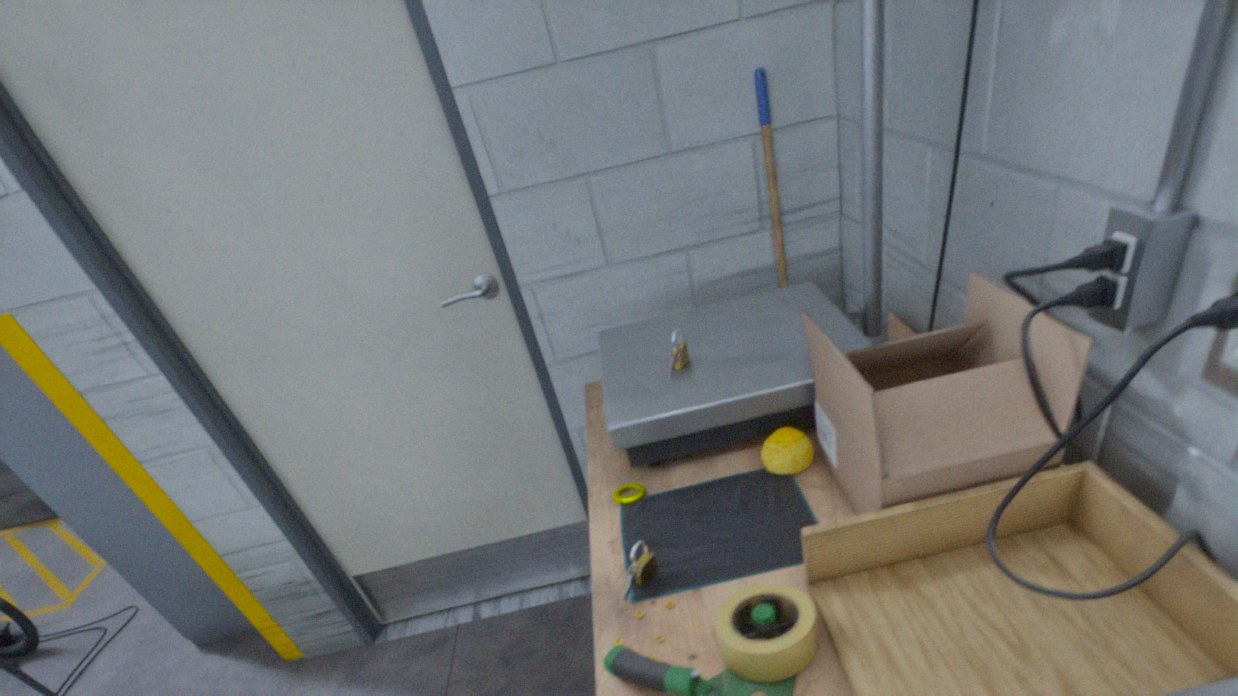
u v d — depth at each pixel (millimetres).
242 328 1722
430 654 2269
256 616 2206
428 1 1313
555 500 2203
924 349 932
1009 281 759
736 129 1528
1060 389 768
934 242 1219
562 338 1777
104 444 1768
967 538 818
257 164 1509
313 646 2330
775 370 1072
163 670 2468
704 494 1040
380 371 1846
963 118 991
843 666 723
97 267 1517
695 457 1131
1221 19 569
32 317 1559
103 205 1515
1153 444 789
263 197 1550
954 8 985
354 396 1880
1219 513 715
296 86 1433
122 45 1351
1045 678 663
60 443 1978
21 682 2569
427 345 1821
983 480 799
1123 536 735
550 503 2207
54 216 1442
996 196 989
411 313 1761
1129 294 700
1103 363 842
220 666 2425
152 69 1381
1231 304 546
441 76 1388
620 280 1704
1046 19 802
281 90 1433
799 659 725
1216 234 645
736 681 746
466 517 2193
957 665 695
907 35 1140
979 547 823
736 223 1657
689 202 1611
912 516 782
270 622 2231
